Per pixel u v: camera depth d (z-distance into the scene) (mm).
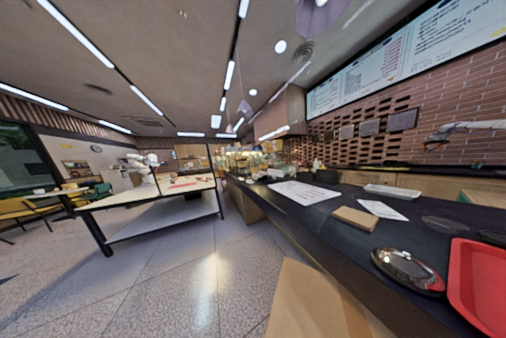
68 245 1213
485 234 241
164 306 635
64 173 2379
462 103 983
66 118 2601
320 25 519
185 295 681
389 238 275
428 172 981
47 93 1898
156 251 1044
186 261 916
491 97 881
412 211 385
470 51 891
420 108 1174
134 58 1388
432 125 1131
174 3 936
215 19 1060
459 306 143
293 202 526
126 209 2132
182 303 643
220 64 1560
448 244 248
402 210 395
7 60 1308
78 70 1502
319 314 326
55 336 548
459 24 906
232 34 1197
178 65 1530
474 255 217
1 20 967
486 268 193
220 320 564
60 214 2108
